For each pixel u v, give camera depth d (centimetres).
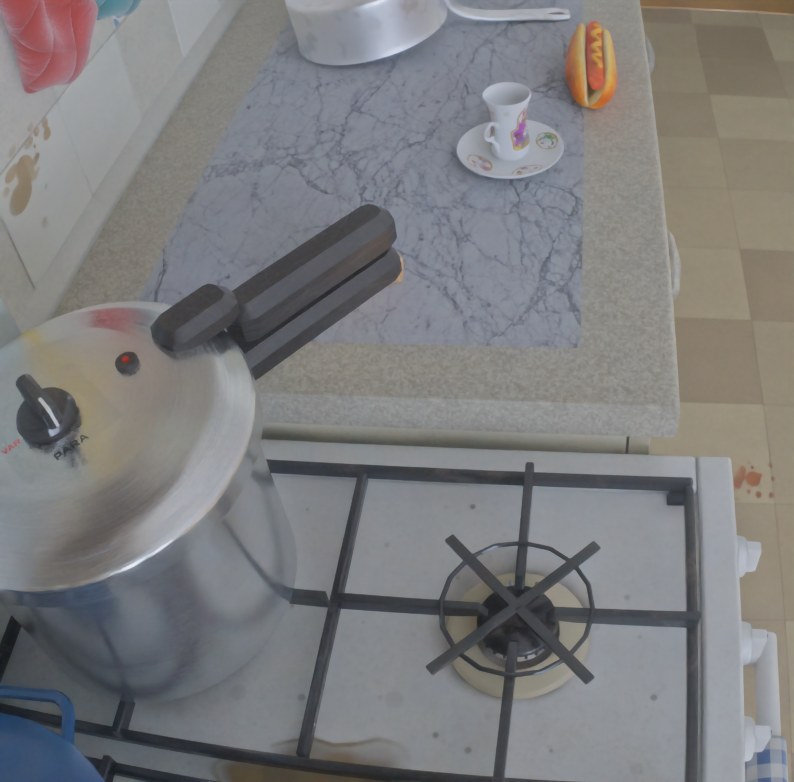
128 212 97.5
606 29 105.4
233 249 90.3
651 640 63.5
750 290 206.7
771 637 79.0
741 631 62.4
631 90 102.6
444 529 72.2
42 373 55.8
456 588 68.5
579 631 64.5
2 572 47.4
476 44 113.7
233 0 129.4
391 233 64.2
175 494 49.3
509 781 55.1
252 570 57.9
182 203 97.1
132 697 59.4
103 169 97.7
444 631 61.6
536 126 97.0
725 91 266.4
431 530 72.3
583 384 73.3
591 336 76.8
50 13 77.8
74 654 55.2
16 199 81.4
